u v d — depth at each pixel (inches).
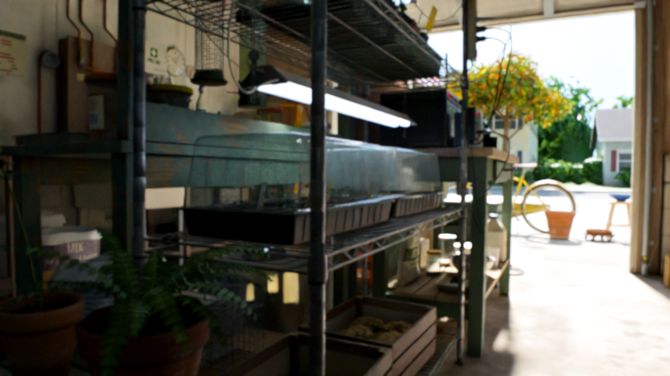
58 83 118.20
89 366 22.45
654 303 102.98
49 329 29.04
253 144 52.91
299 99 43.83
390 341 47.59
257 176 53.76
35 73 114.23
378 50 53.90
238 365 41.30
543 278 129.65
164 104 44.23
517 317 94.34
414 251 85.81
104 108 39.18
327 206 40.56
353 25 44.56
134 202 36.05
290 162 60.13
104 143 37.51
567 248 181.98
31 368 29.19
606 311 97.60
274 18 42.77
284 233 32.15
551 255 166.39
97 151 37.98
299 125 69.46
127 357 21.26
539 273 136.24
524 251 175.16
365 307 64.92
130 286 25.13
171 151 41.32
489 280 88.04
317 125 28.07
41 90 115.84
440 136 74.65
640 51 132.00
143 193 36.19
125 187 37.13
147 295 21.07
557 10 142.06
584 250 177.03
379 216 47.29
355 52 55.23
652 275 132.03
